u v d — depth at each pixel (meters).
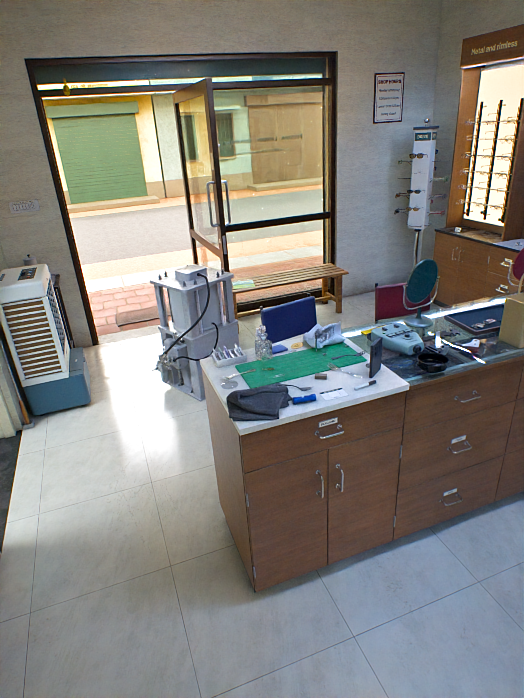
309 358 1.895
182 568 2.079
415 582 1.941
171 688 1.627
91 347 4.338
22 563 2.155
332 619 1.820
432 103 4.590
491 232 4.173
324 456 1.689
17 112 3.457
